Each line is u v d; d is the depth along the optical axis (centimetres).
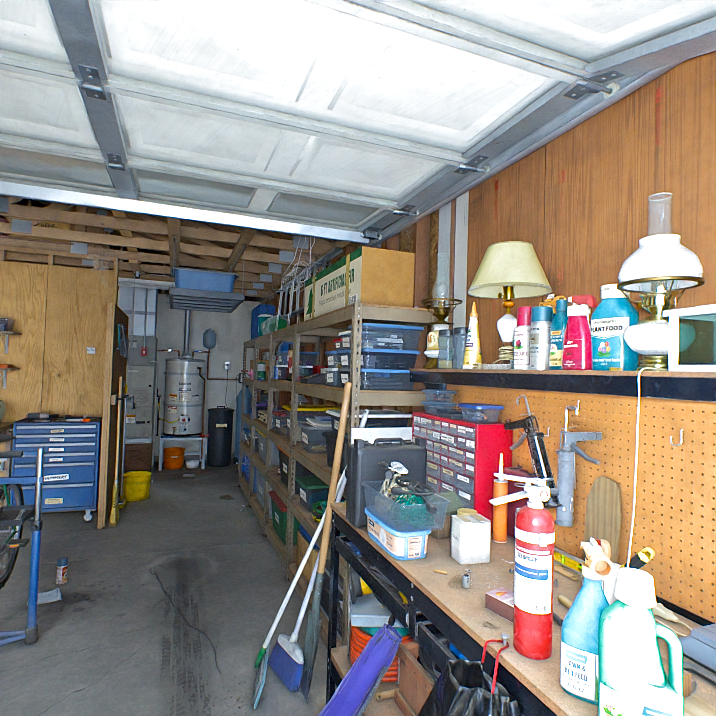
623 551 134.2
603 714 76.8
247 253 483.2
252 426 507.5
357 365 226.4
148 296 669.4
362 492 175.5
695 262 112.2
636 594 75.6
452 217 237.4
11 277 457.4
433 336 213.7
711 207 121.6
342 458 246.9
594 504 142.1
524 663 96.1
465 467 179.6
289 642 226.1
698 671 93.3
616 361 131.6
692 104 127.2
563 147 170.1
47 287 467.9
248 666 235.8
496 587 130.3
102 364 483.9
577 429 151.2
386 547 152.9
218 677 226.7
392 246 312.8
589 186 158.5
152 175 283.2
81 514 464.6
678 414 121.1
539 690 88.3
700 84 125.5
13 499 417.3
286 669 223.2
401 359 242.0
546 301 162.0
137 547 385.0
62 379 471.1
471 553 146.0
